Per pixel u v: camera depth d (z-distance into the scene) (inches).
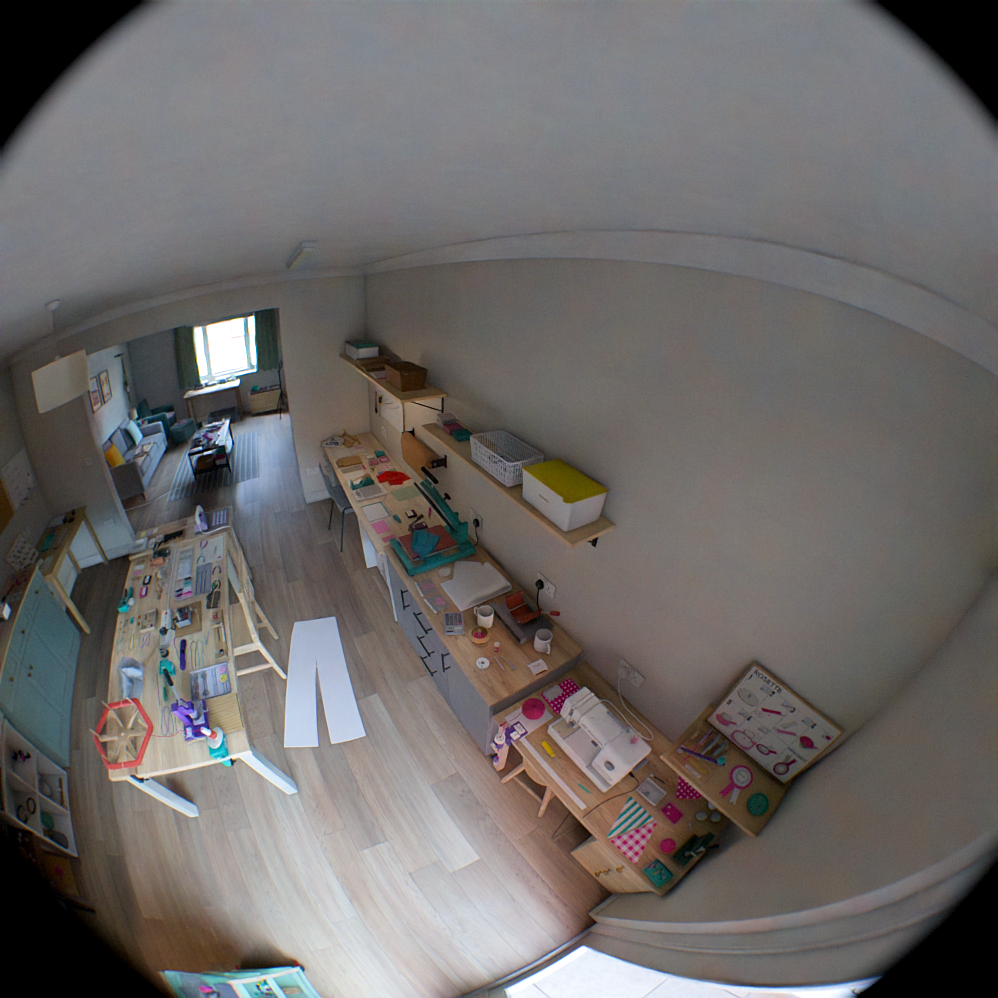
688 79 6.42
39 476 67.26
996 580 11.77
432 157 18.16
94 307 47.49
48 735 26.44
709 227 26.60
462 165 19.99
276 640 94.81
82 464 82.97
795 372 29.29
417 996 19.49
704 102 7.62
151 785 33.48
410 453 108.18
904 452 21.26
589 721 47.47
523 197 28.45
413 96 9.80
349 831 53.01
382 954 28.03
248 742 44.35
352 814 56.83
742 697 39.22
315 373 136.71
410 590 80.19
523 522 77.11
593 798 45.02
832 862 10.42
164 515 136.33
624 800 44.36
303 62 5.41
